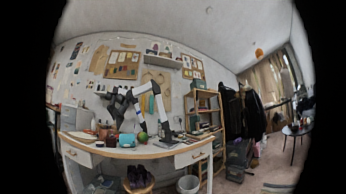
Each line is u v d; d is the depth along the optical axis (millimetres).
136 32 1188
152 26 1180
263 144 858
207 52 1947
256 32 991
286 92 590
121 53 957
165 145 475
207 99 1611
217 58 2153
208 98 1578
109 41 869
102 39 787
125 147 379
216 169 923
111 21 743
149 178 414
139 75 1061
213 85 1845
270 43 1000
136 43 1143
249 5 573
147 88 582
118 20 808
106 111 707
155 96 589
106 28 791
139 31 1195
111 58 853
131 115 885
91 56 641
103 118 662
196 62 1728
